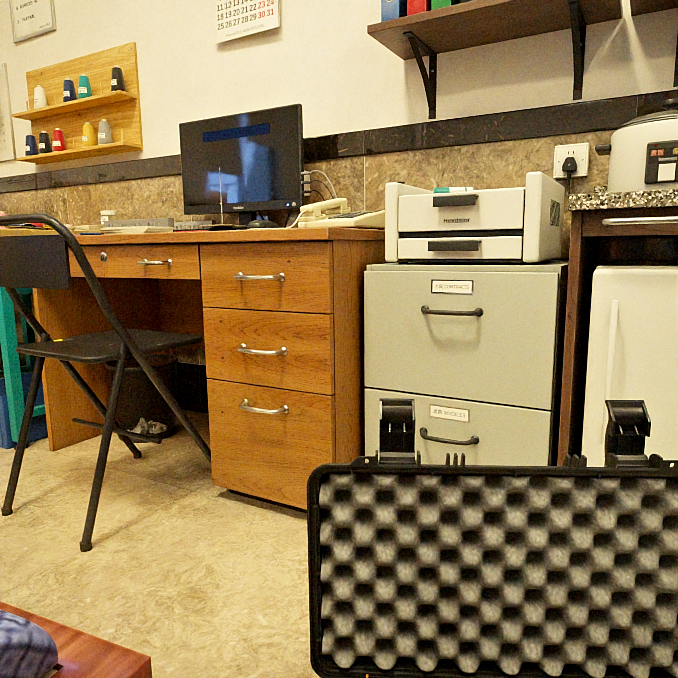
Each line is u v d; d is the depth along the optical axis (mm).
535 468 641
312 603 693
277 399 1389
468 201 1220
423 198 1297
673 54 1389
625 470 634
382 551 680
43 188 2676
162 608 1084
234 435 1481
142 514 1470
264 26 1929
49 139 2568
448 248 1256
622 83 1453
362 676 704
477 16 1406
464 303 1245
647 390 1062
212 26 2074
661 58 1403
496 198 1214
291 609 1076
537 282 1160
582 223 1092
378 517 671
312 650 702
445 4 1410
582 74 1493
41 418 2066
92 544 1323
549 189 1252
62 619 1055
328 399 1312
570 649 684
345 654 711
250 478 1476
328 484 679
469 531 680
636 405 663
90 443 2017
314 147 1903
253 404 1431
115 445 1993
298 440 1376
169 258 1502
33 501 1555
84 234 1692
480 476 662
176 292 2254
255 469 1462
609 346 1044
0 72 2725
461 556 676
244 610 1075
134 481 1681
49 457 1885
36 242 1230
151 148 2322
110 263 1624
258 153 1867
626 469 634
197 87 2153
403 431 673
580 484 663
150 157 2333
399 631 706
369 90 1804
